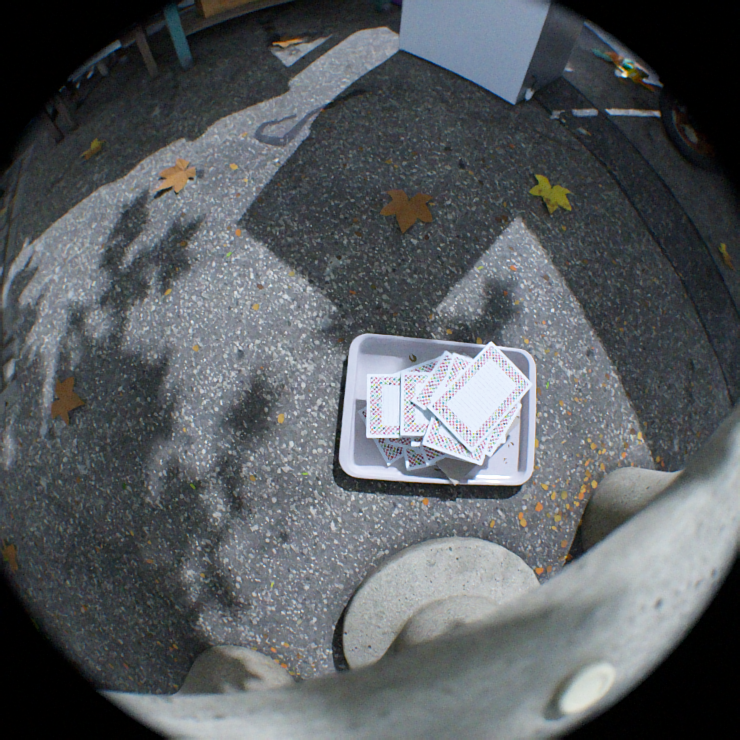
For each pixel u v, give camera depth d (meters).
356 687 0.153
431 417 0.842
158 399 0.905
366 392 0.917
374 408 0.859
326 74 1.197
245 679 0.625
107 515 0.829
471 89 1.192
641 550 0.156
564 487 0.869
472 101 1.170
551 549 0.832
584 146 1.145
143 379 0.915
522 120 1.157
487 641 0.155
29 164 1.167
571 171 1.103
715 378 0.942
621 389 0.928
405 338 0.918
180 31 1.012
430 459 0.842
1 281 1.002
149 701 0.148
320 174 1.062
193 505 0.848
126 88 1.247
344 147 1.090
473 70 1.135
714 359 0.958
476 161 1.089
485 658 0.144
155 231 1.018
